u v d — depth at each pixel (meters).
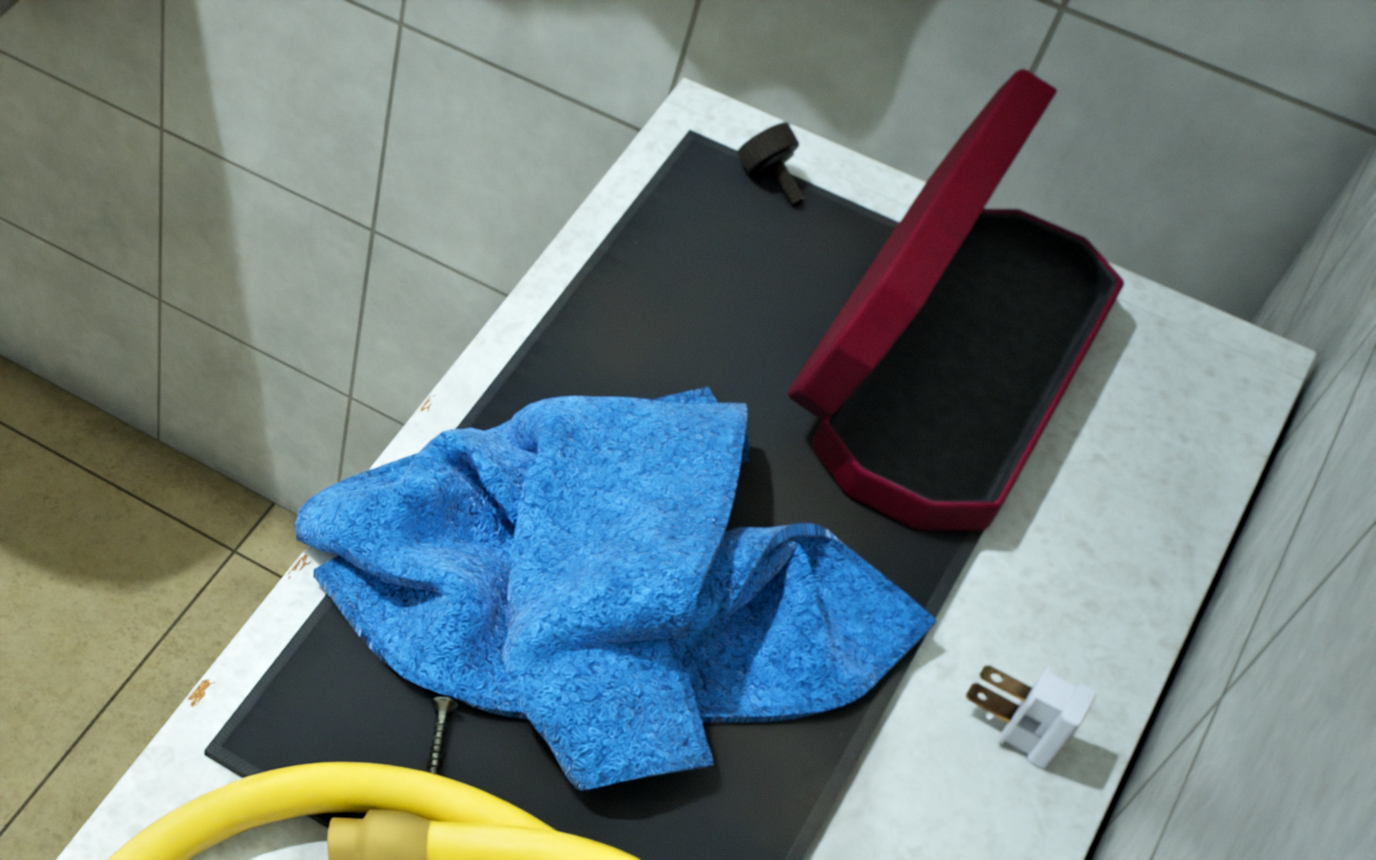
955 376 0.751
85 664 1.765
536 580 0.665
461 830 0.610
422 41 1.358
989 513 0.703
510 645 0.649
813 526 0.685
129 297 1.770
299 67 1.443
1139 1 1.051
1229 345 0.777
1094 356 0.771
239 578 1.823
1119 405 0.757
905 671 0.679
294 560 1.837
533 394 0.745
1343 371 0.707
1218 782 0.524
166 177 1.620
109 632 1.785
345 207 1.522
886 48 1.157
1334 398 0.693
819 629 0.668
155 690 1.752
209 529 1.854
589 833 0.639
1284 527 0.645
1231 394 0.762
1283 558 0.615
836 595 0.689
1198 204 1.114
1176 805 0.562
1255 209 1.097
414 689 0.668
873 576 0.688
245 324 1.701
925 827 0.650
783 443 0.735
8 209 1.780
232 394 1.786
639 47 1.257
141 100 1.569
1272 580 0.612
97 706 1.740
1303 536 0.603
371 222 1.517
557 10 1.273
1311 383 0.768
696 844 0.638
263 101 1.490
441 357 1.584
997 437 0.734
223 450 1.860
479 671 0.662
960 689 0.681
